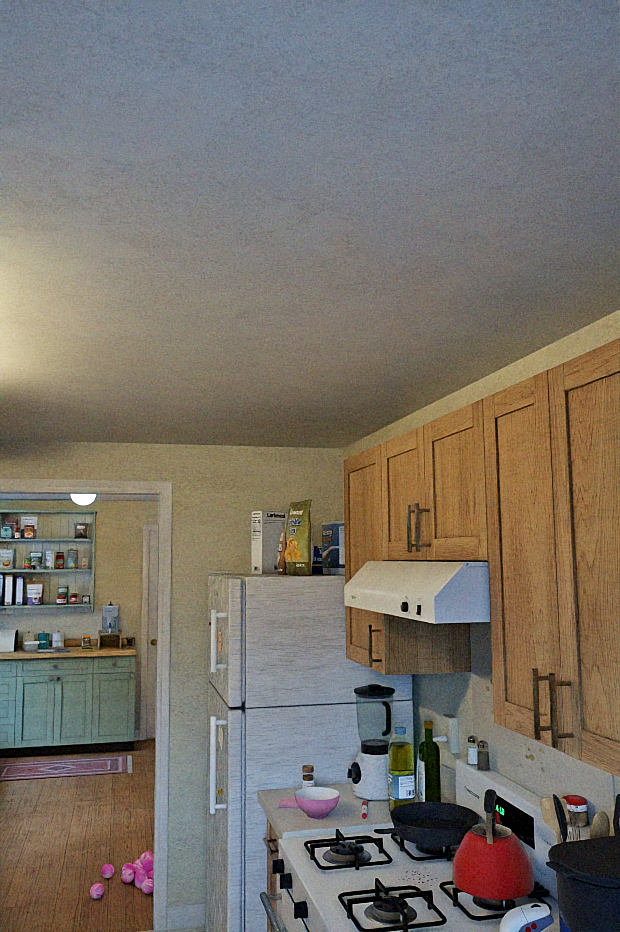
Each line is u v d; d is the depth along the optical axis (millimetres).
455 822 2414
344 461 3079
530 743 2244
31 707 7077
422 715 3058
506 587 1783
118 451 3984
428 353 2283
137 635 7844
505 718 1763
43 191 1263
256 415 3253
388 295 1776
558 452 1569
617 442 1394
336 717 2998
